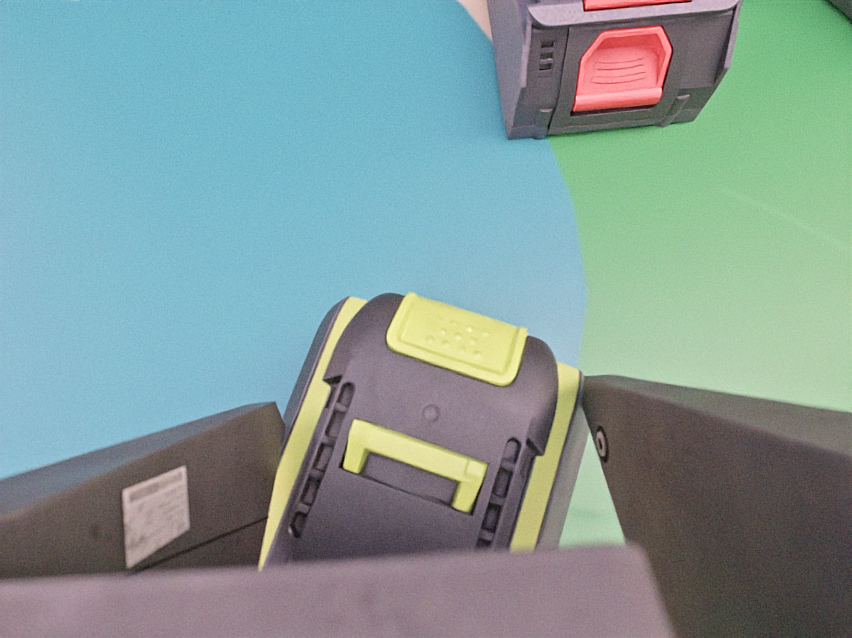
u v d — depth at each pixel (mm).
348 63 221
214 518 91
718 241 195
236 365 193
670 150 205
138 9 233
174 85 222
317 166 210
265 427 121
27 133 220
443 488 114
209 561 88
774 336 186
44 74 227
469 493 110
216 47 226
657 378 185
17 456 188
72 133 219
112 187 212
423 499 112
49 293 203
